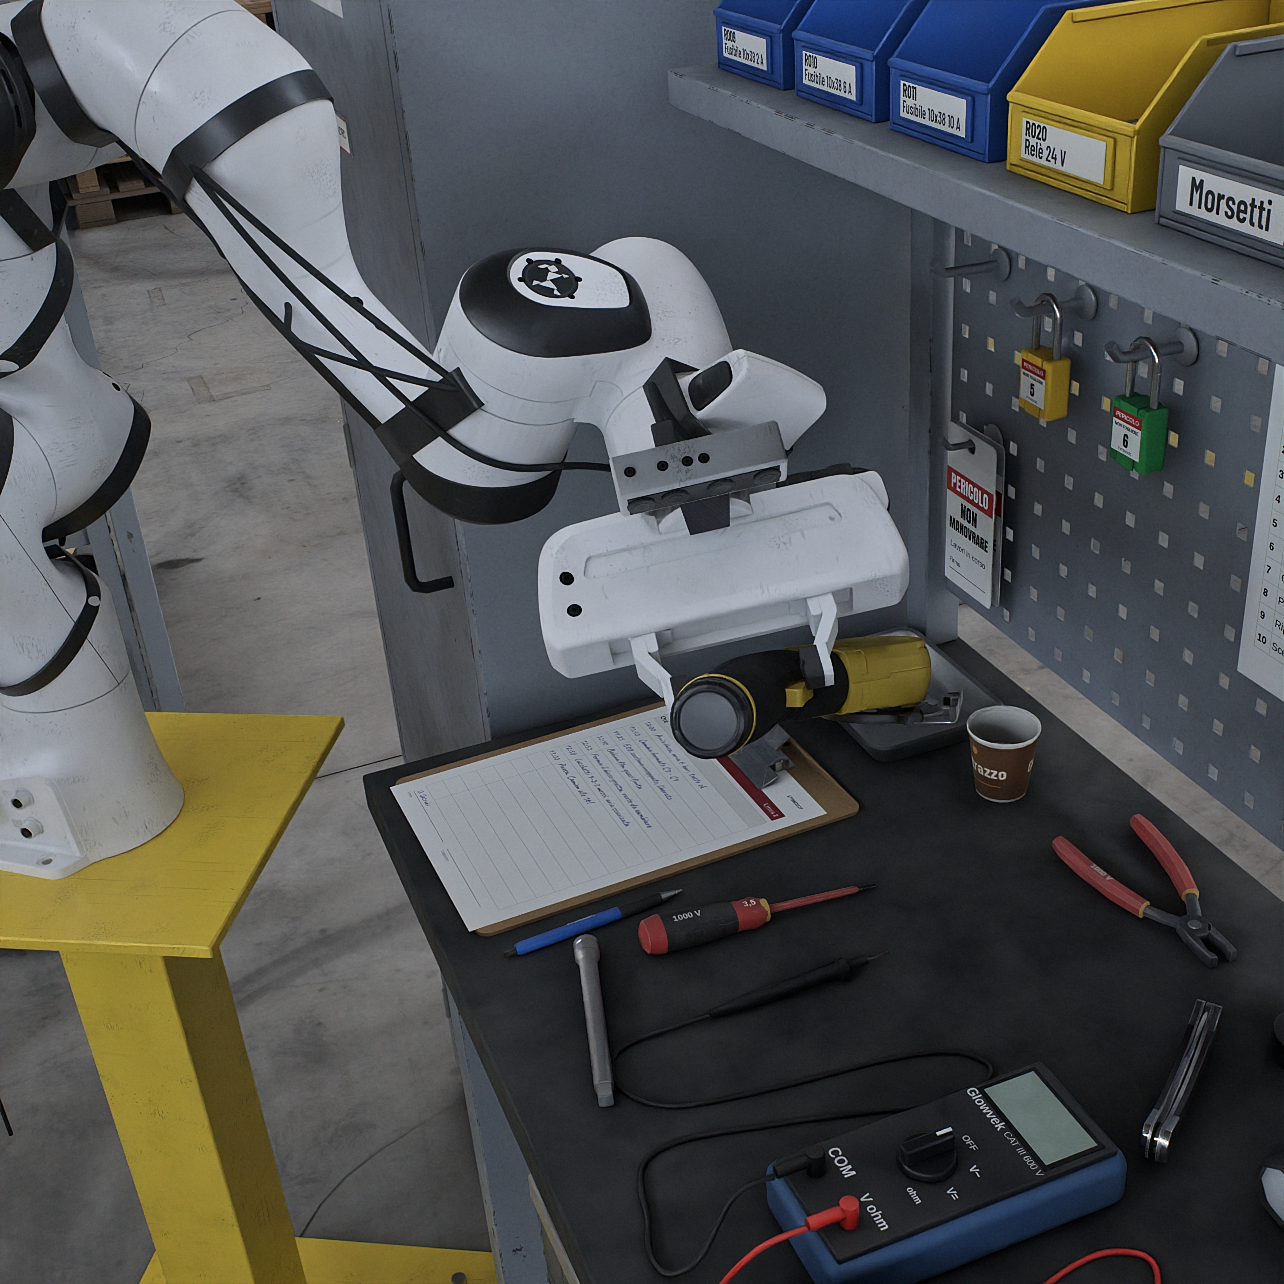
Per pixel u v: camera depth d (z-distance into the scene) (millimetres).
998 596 1347
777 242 1324
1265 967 1092
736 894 1200
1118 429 1088
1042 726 1364
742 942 1152
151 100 943
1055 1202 901
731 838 1255
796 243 1330
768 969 1126
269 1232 1701
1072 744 1338
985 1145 921
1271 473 1017
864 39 1045
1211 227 709
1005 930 1143
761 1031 1073
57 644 1298
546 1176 980
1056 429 1234
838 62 978
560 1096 1035
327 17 1332
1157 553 1153
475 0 1152
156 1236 1649
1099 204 779
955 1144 924
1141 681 1210
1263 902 1149
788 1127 999
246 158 944
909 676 933
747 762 1337
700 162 1268
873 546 870
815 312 1366
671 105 1239
